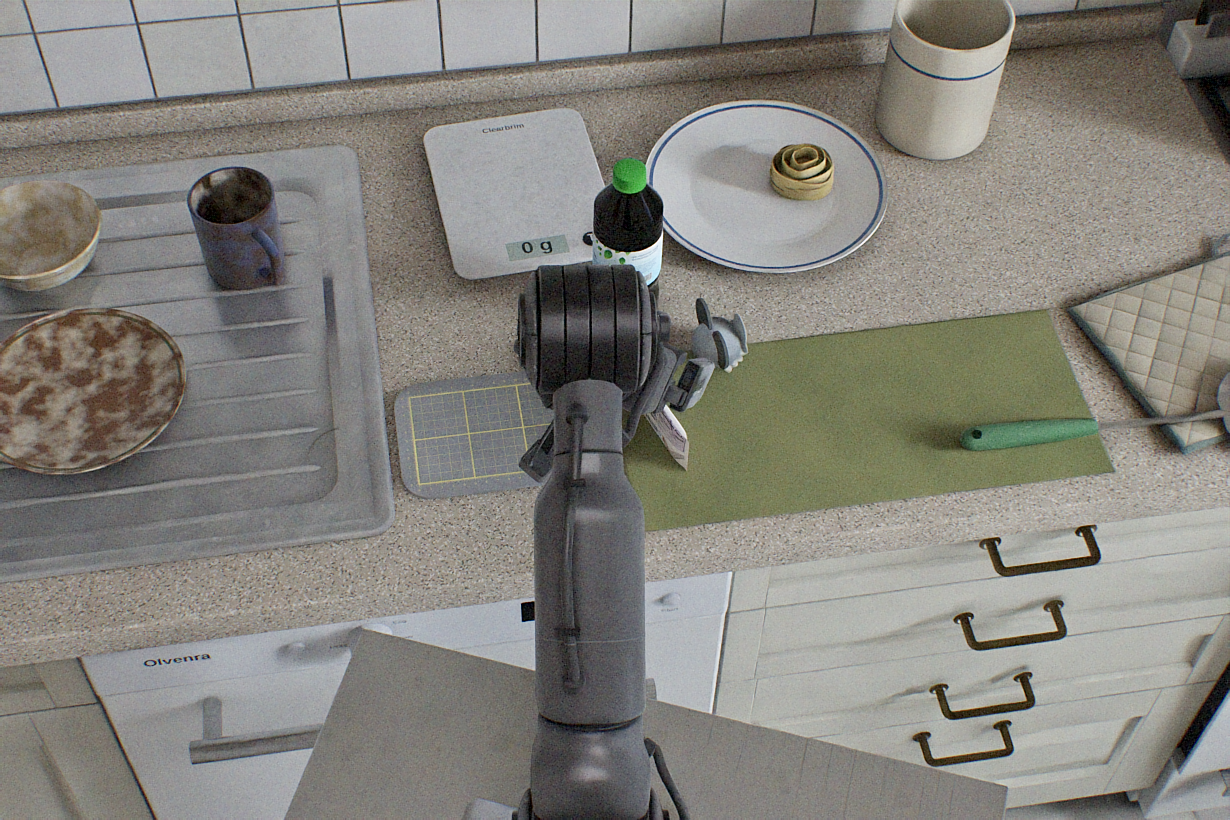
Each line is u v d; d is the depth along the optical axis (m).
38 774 1.706
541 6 1.764
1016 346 1.637
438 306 1.660
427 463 1.540
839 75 1.877
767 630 1.718
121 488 1.522
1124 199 1.765
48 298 1.663
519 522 1.506
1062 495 1.532
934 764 1.934
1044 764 2.084
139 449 1.529
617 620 0.917
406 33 1.763
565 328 0.906
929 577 1.670
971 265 1.705
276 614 1.456
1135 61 1.899
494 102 1.842
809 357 1.625
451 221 1.707
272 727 1.670
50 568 1.463
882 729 1.928
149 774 1.706
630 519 0.918
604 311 0.907
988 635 1.787
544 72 1.822
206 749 1.571
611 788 0.922
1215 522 1.691
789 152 1.746
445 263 1.696
